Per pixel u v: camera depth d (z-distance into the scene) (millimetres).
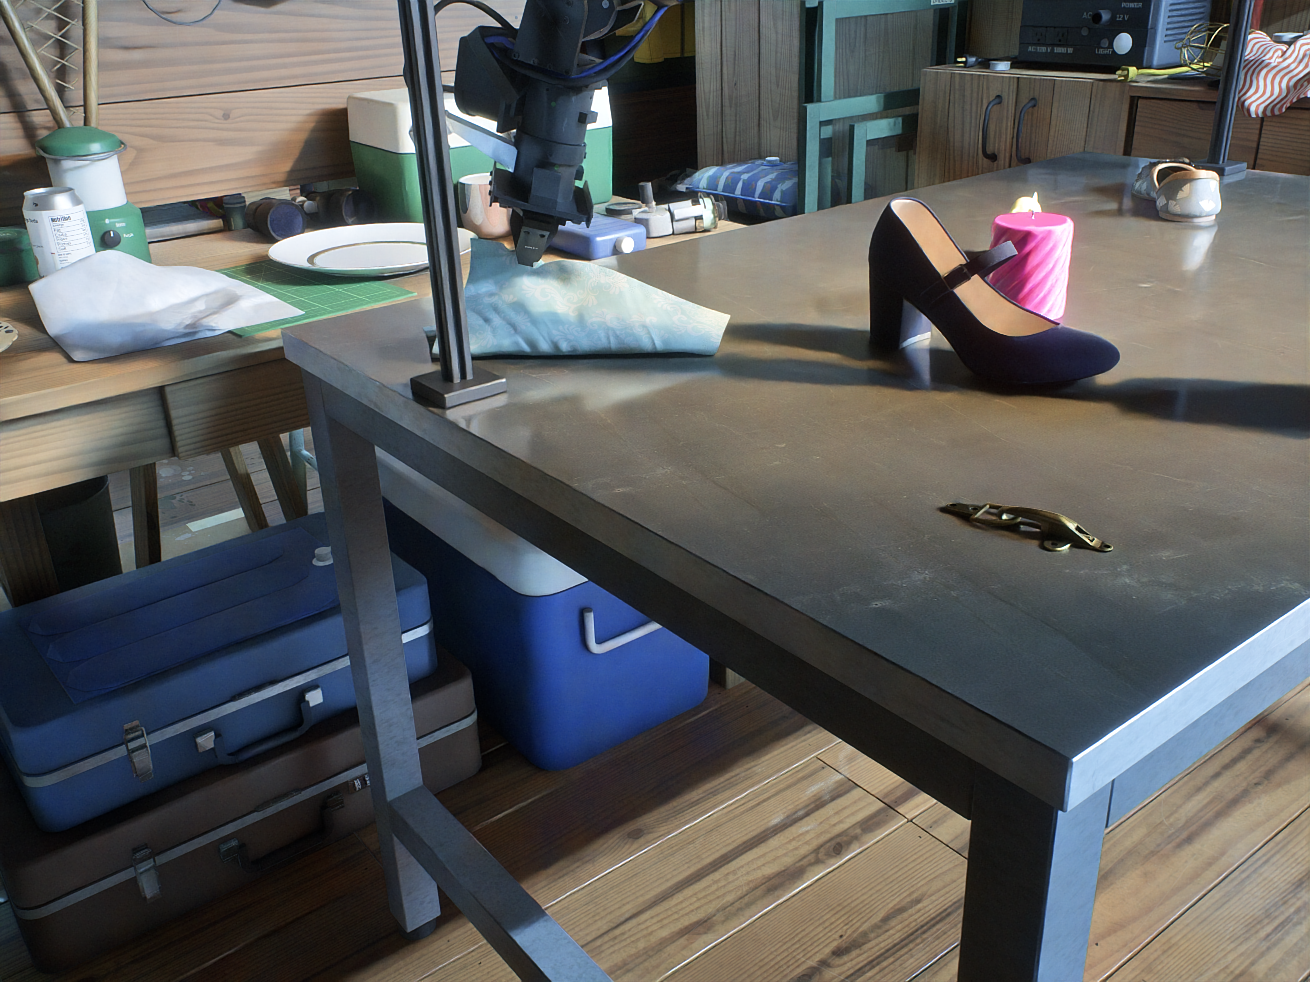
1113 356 938
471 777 1769
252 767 1537
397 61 1857
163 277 1418
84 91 1564
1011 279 1105
